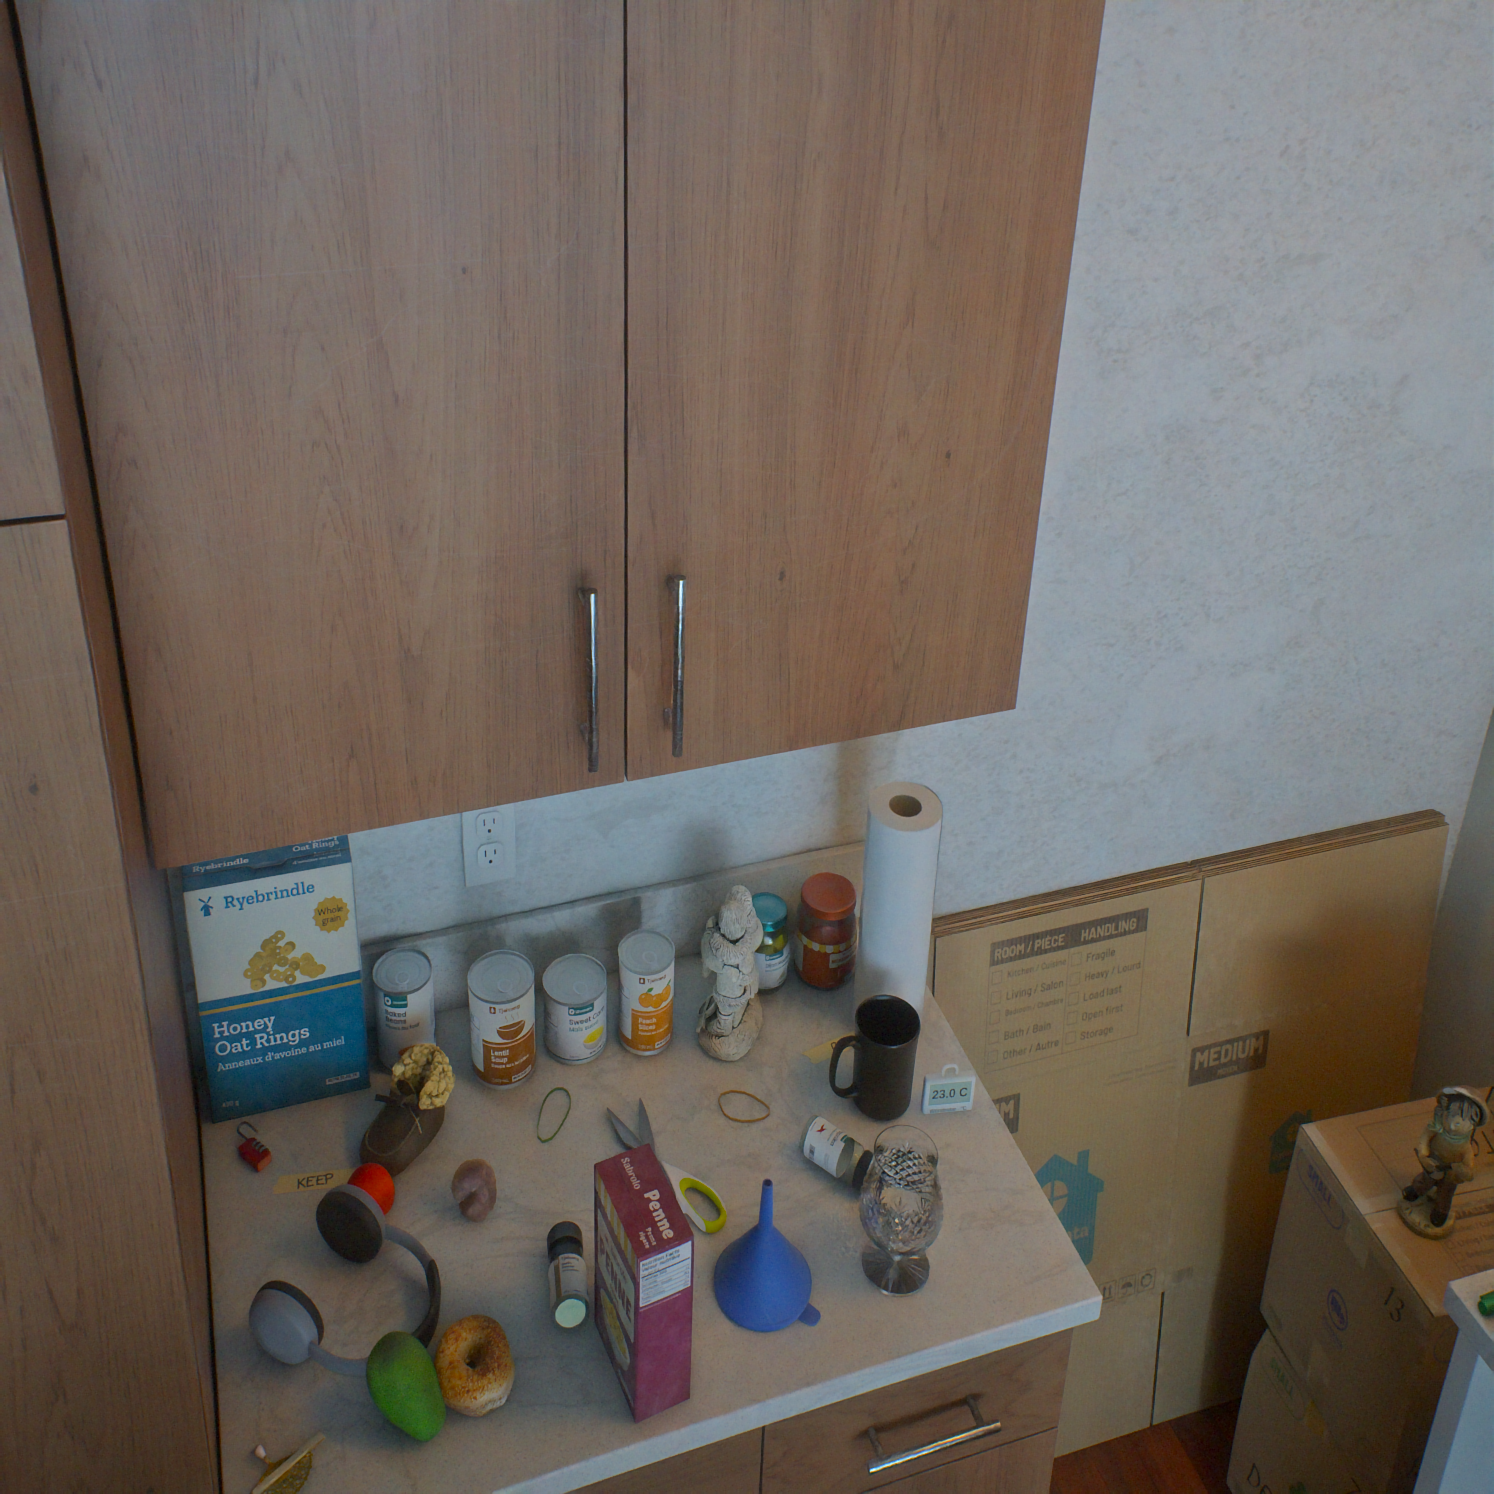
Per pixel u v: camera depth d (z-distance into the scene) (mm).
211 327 1413
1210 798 2556
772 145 1516
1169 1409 2937
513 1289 1863
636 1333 1686
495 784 1700
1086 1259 2747
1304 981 2712
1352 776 2644
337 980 2001
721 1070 2136
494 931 2169
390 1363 1689
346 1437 1718
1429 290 2284
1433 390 2362
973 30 1539
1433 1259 2358
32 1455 1483
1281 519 2366
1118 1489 2839
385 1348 1698
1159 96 2014
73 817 1243
